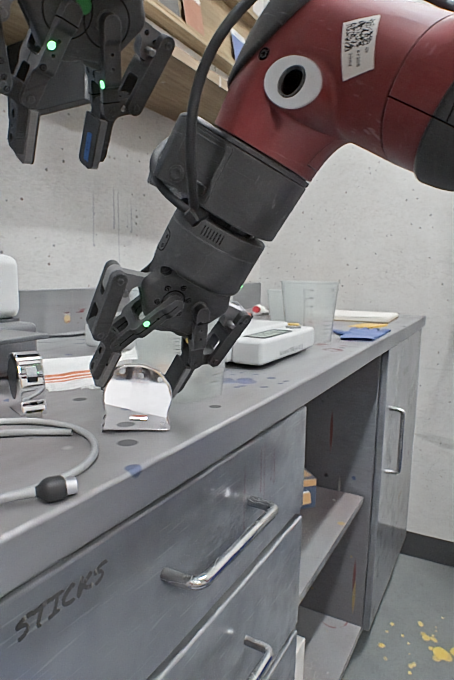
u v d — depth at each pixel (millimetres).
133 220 1287
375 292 1751
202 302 394
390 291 1724
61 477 289
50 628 302
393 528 1469
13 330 582
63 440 393
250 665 594
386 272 1723
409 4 257
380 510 1243
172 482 379
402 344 1321
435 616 1465
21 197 982
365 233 1743
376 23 255
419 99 241
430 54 232
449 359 1652
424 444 1727
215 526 484
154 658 407
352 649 1204
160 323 382
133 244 1295
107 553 345
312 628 1272
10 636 275
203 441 416
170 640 427
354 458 1232
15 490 288
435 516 1735
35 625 291
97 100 340
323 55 276
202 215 338
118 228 1240
